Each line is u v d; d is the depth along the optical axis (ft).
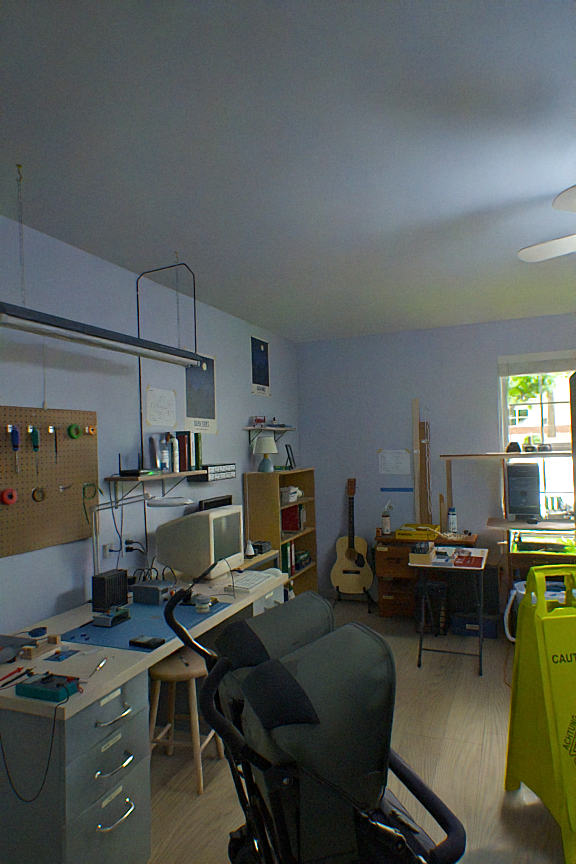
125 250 8.877
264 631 5.511
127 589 8.306
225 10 4.100
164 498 8.198
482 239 8.900
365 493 16.476
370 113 5.408
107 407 9.218
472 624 13.209
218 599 8.407
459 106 5.352
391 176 6.689
